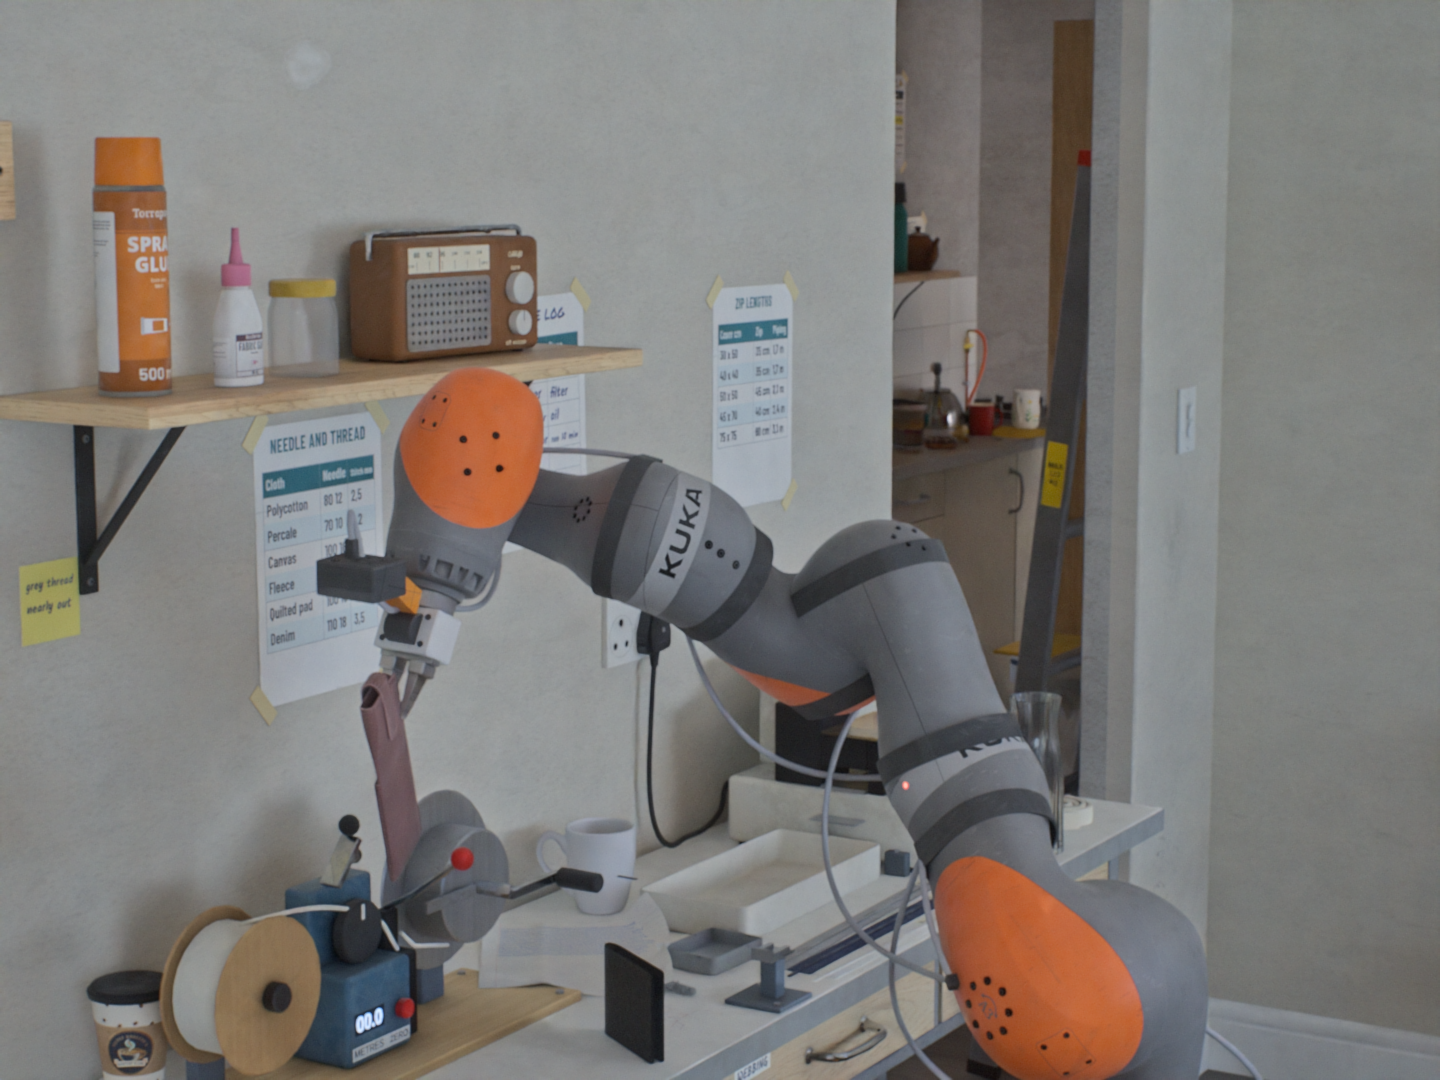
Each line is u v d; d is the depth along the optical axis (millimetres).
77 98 2554
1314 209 5039
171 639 2722
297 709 2899
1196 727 5201
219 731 2795
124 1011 2574
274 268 2813
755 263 3649
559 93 3227
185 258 2697
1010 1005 2294
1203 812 5269
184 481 2721
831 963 3040
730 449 3627
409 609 2433
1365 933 5166
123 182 2449
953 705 2459
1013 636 8511
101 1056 2602
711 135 3528
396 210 2979
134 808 2695
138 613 2679
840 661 2538
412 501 2442
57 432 2566
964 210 9134
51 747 2591
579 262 3290
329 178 2877
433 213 3036
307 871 2935
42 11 2508
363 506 2967
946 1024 3321
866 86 3877
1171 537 5015
